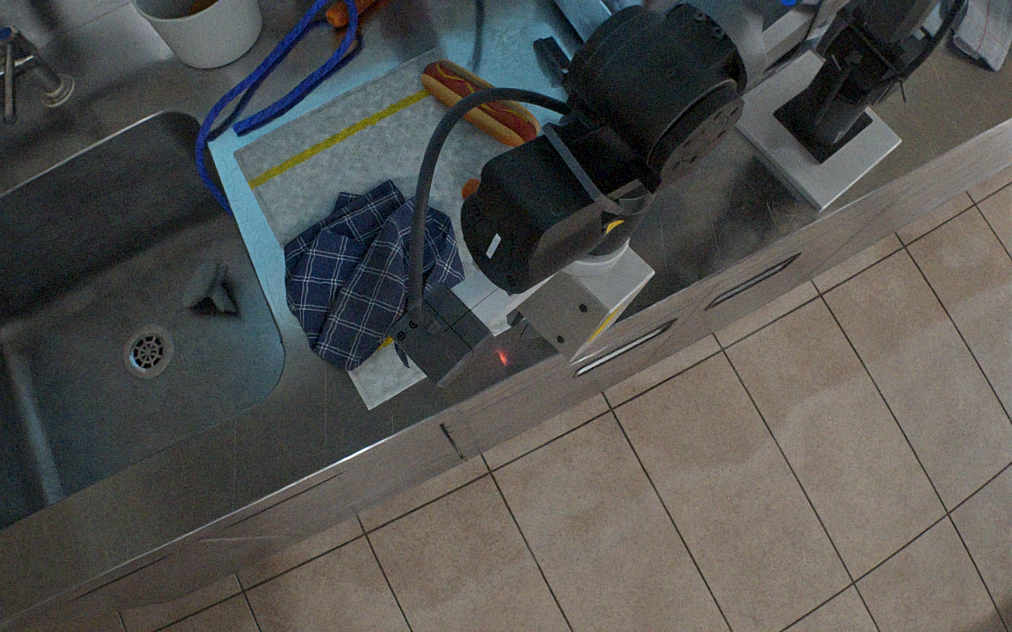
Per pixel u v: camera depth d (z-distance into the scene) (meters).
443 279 0.636
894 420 1.498
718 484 1.458
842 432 1.491
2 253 0.774
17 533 0.583
